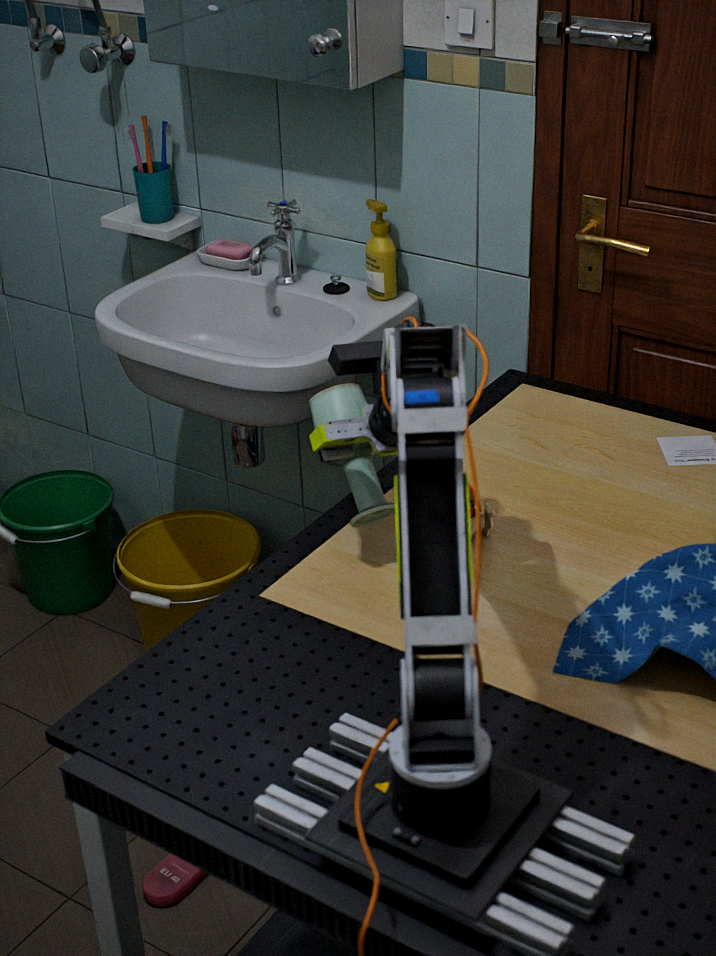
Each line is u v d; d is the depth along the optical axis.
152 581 2.922
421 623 1.238
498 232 2.279
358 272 2.486
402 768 1.244
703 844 1.312
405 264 2.418
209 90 2.496
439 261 2.373
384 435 1.628
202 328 2.576
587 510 1.835
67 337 3.034
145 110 2.606
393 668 1.559
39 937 2.274
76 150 2.759
